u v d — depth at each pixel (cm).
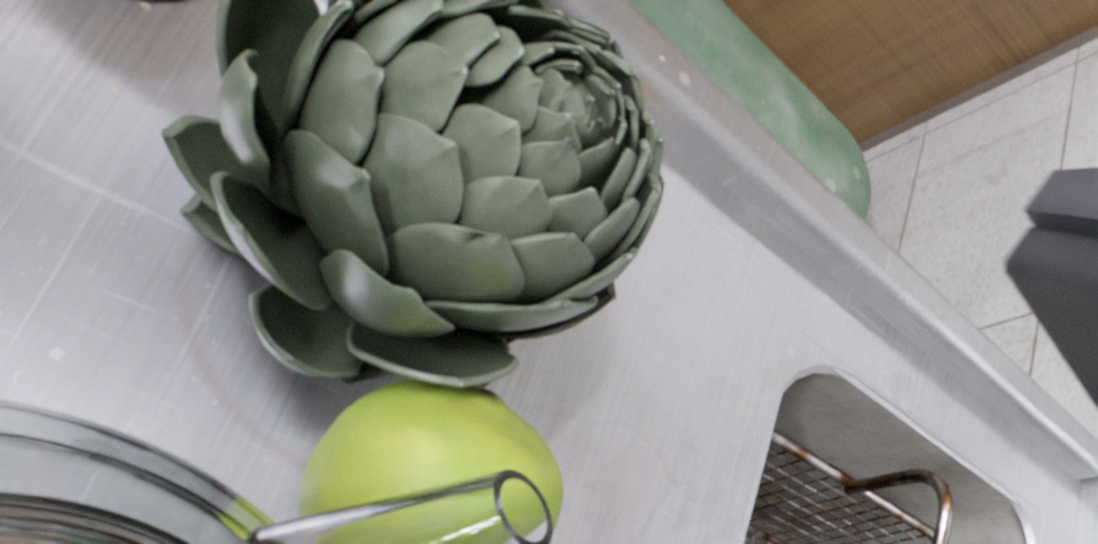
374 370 29.0
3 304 23.4
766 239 44.7
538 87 22.6
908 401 52.3
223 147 25.7
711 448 40.8
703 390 40.8
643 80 37.9
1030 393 58.9
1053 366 77.1
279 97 26.4
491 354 28.7
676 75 38.6
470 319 26.2
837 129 85.8
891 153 105.7
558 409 35.2
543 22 24.5
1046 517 63.0
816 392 50.1
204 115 27.2
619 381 37.4
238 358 27.2
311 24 26.1
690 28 71.8
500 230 23.9
